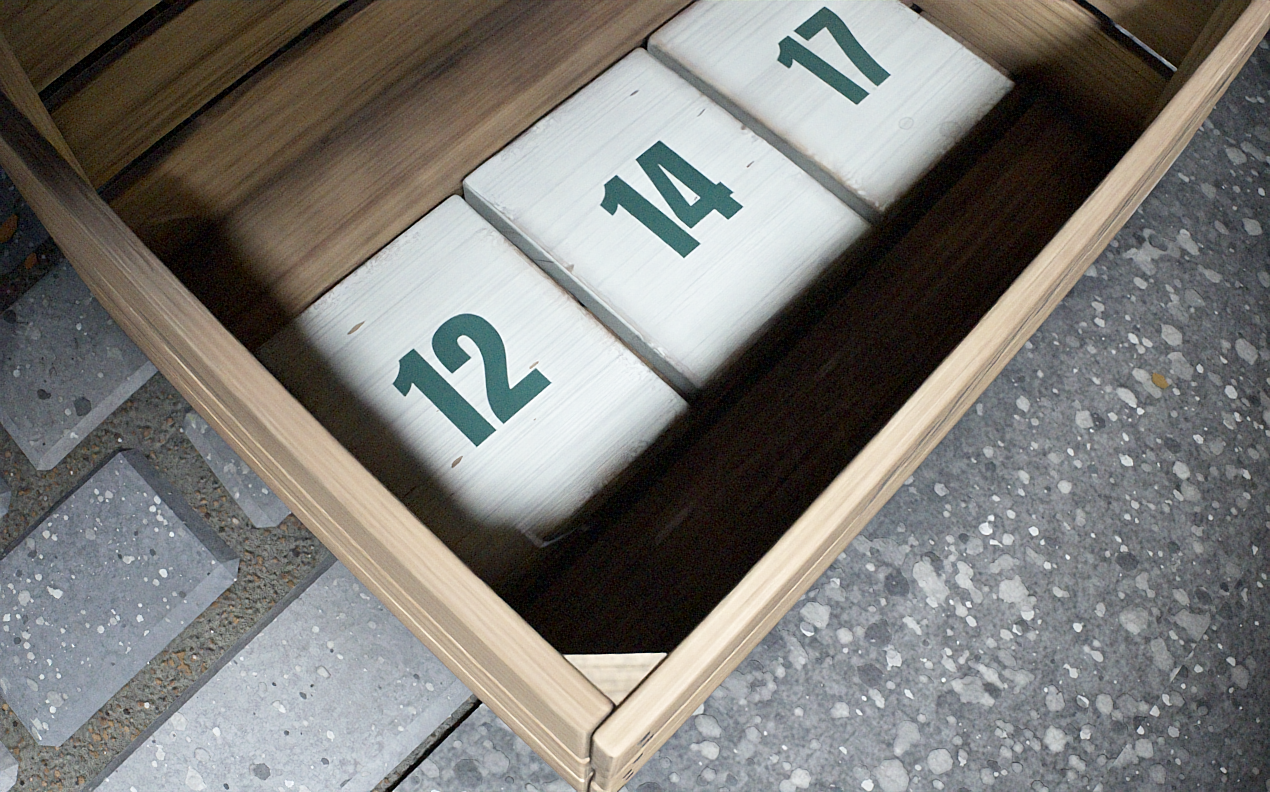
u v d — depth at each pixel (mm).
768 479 453
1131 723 430
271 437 261
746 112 502
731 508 448
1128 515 464
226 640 437
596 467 433
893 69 513
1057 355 491
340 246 485
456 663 362
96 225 269
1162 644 443
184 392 421
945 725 428
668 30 516
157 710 424
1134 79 483
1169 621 447
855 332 480
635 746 244
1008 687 435
